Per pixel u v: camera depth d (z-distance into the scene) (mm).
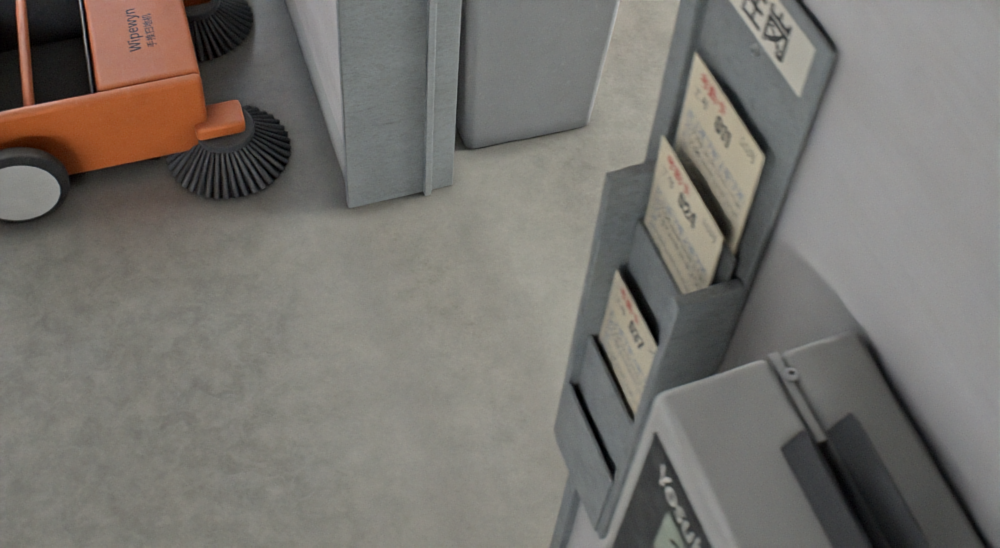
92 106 2177
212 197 2316
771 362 573
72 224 2248
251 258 2213
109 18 2332
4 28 2478
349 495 1868
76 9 2510
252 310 2127
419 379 2037
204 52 2612
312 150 2417
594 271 828
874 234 563
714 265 695
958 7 470
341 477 1891
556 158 2425
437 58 2101
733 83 668
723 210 694
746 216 667
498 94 2326
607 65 2629
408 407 1995
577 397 947
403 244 2253
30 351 2031
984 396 492
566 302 2167
